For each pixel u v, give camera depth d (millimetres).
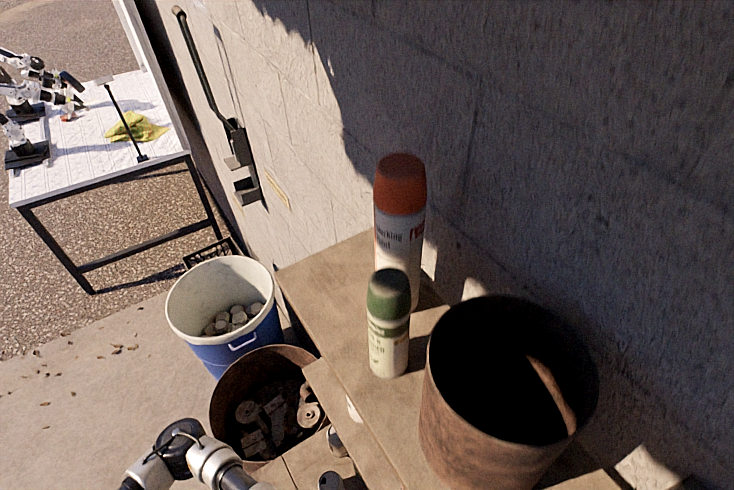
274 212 1601
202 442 864
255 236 2336
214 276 2122
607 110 326
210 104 1412
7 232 3238
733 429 344
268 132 1205
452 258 614
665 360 373
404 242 514
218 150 2206
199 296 2113
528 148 409
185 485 1973
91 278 2894
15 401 2278
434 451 445
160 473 839
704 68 262
